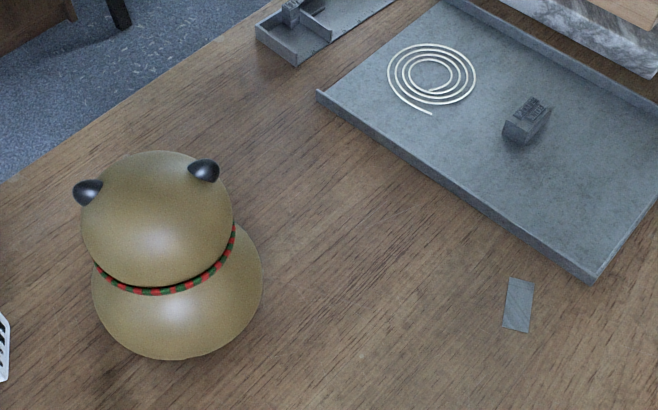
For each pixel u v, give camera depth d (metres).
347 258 0.524
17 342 0.481
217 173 0.396
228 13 2.021
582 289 0.511
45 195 0.555
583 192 0.562
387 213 0.549
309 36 0.667
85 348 0.479
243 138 0.593
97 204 0.380
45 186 0.560
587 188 0.564
